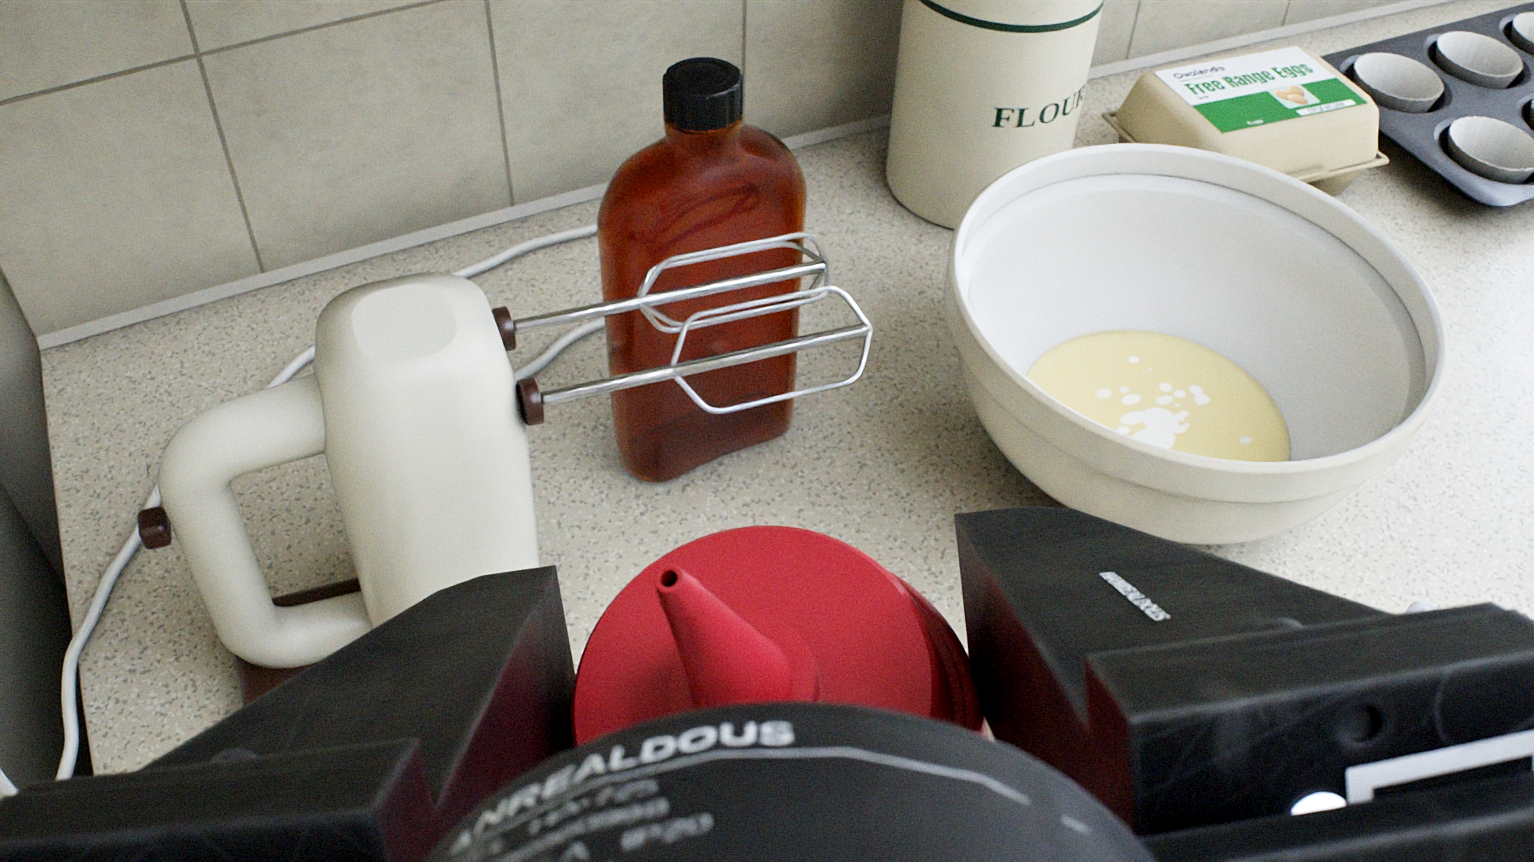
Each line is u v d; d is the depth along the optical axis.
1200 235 0.684
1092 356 0.686
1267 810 0.091
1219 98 0.782
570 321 0.513
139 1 0.602
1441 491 0.659
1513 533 0.640
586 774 0.072
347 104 0.692
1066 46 0.705
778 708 0.076
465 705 0.126
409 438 0.450
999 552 0.154
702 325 0.543
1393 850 0.080
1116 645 0.120
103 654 0.569
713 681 0.139
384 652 0.146
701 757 0.070
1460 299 0.768
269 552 0.612
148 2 0.605
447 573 0.501
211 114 0.660
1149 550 0.147
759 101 0.815
